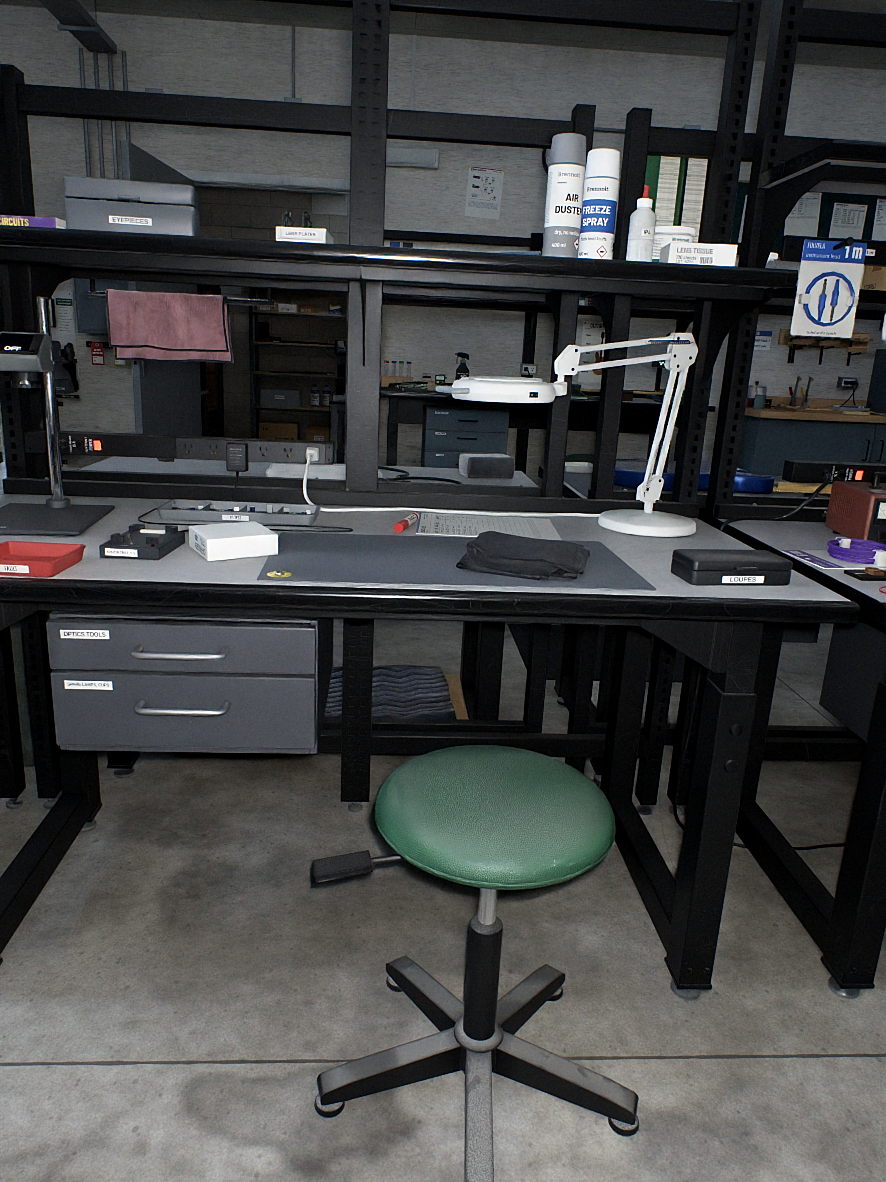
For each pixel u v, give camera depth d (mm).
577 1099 1252
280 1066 1328
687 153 1768
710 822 1396
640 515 1696
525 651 3259
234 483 1945
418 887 1791
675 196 1853
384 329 5279
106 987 1473
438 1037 1300
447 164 5038
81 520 1501
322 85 4884
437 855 1056
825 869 1926
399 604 1191
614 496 2004
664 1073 1350
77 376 5237
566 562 1301
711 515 1914
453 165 5042
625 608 1213
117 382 5273
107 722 1270
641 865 1720
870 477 1855
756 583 1310
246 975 1517
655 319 5358
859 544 1572
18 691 2160
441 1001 1379
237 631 1242
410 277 1475
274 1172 1157
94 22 4393
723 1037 1428
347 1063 1272
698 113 5041
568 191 1456
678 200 1849
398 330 5285
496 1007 1286
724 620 1233
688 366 1669
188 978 1503
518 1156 1197
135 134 4897
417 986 1422
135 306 2067
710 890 1434
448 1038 1296
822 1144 1239
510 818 1104
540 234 5123
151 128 4894
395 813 1130
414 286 2051
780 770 2394
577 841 1083
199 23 4762
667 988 1534
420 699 2376
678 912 1495
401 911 1711
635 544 1574
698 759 1422
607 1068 1354
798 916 1672
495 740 2040
